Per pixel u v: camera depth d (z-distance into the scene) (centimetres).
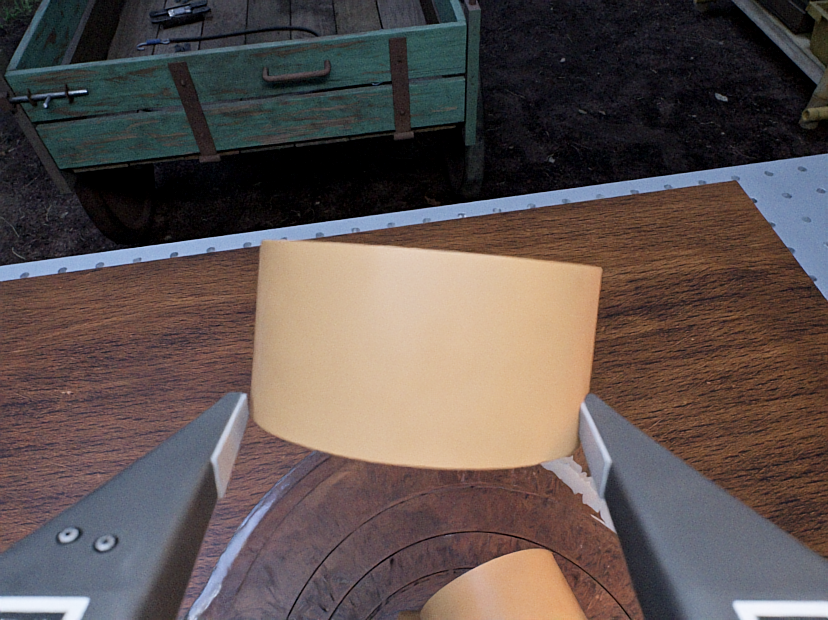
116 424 69.8
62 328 79.0
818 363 70.3
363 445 14.5
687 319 75.1
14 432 69.8
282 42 118.8
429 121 135.3
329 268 14.7
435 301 14.1
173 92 122.8
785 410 66.9
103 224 165.7
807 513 59.9
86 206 160.1
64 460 67.3
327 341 14.7
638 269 80.5
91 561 11.6
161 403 71.2
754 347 72.1
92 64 117.1
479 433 14.5
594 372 71.0
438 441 14.3
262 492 63.9
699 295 77.3
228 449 15.5
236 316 78.8
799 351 71.5
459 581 39.1
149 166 202.4
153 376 73.7
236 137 132.3
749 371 70.1
